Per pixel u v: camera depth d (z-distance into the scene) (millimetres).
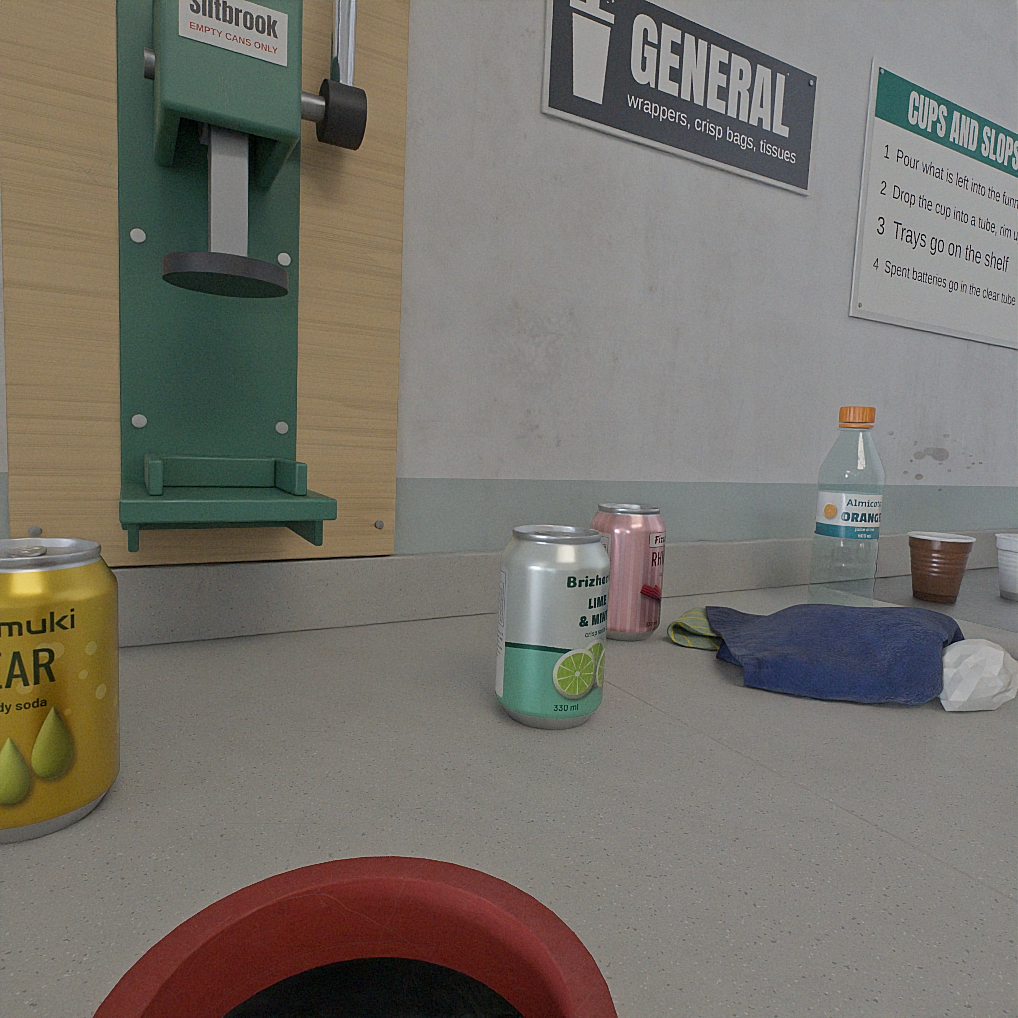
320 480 574
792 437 874
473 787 333
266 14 414
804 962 228
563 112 662
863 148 880
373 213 571
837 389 906
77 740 277
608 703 449
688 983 216
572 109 665
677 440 783
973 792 350
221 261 410
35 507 481
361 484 591
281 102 423
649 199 728
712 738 402
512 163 648
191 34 396
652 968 222
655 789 339
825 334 883
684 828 305
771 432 855
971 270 1013
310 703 427
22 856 265
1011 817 327
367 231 571
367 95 559
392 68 566
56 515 487
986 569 1083
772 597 801
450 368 640
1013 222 1052
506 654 405
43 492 482
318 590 583
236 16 406
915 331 973
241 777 332
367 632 586
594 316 711
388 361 591
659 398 764
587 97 672
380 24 558
